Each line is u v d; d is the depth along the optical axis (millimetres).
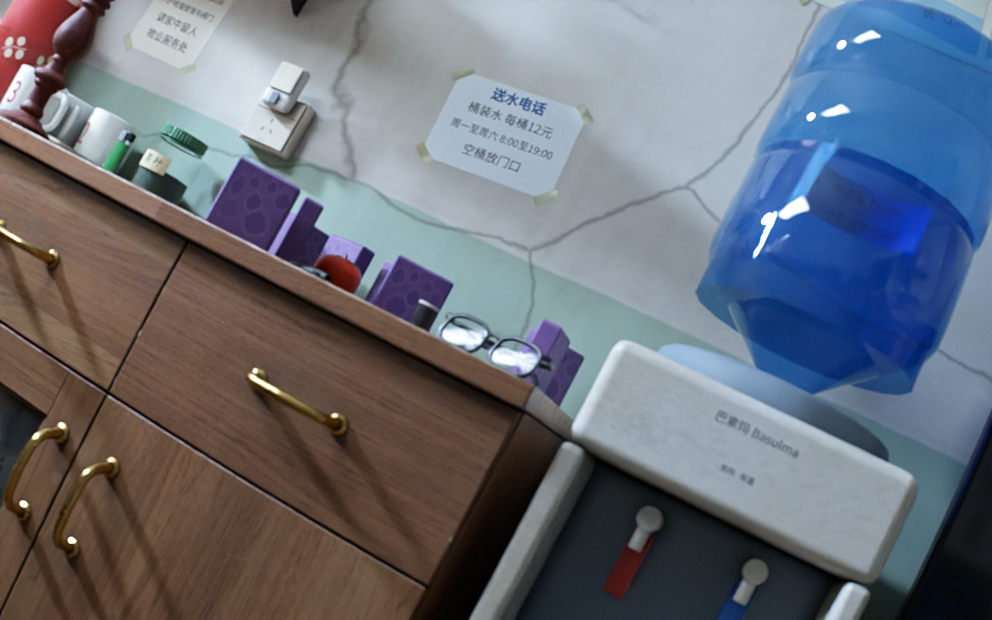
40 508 984
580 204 1338
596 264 1315
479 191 1374
